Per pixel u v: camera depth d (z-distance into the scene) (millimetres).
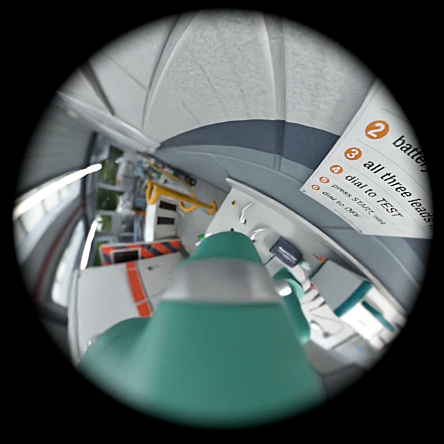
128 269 905
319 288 168
